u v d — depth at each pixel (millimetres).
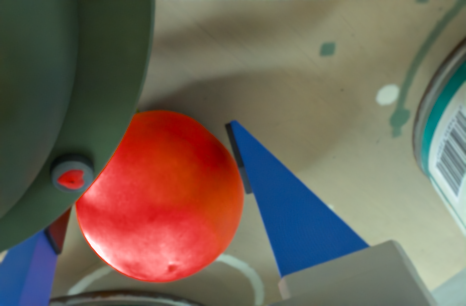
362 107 216
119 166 163
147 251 164
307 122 214
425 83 215
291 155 224
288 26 184
